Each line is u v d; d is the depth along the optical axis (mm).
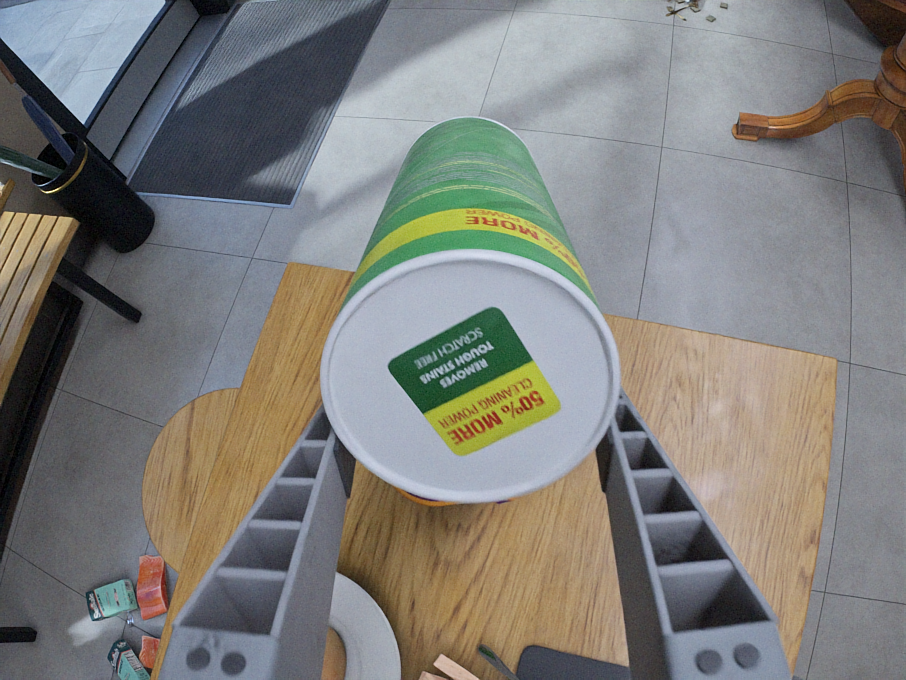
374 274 123
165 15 2285
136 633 1513
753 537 479
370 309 124
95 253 2070
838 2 1834
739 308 1513
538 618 494
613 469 134
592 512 518
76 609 1574
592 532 511
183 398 1755
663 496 126
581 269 143
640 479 123
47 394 1885
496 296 122
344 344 129
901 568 1184
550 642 484
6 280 1509
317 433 148
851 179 1573
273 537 120
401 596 524
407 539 542
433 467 145
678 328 562
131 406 1787
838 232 1525
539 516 526
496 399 134
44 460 1790
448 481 147
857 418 1341
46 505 1726
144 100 2326
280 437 604
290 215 1920
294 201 1934
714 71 1809
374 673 492
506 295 121
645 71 1859
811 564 458
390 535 546
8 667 1542
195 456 943
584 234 1682
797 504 480
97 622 1546
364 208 1868
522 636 491
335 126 2027
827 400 505
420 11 2179
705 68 1820
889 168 1558
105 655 1504
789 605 450
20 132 1649
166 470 943
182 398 1756
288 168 1994
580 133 1812
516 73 1956
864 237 1502
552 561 509
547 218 156
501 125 265
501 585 510
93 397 1833
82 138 1914
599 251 1654
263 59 2258
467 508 541
